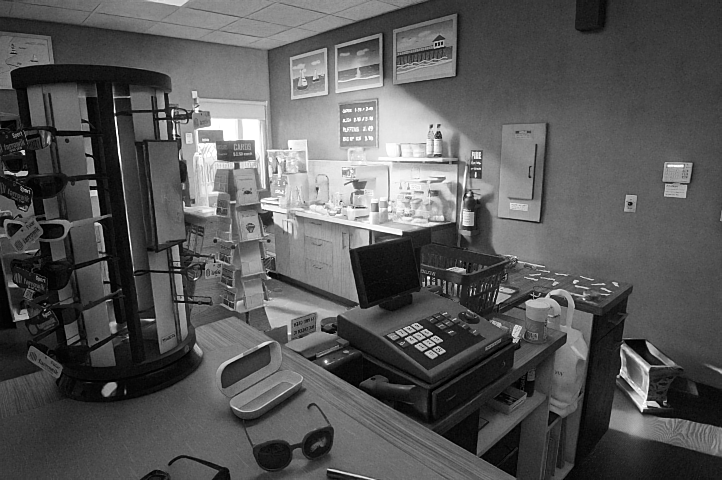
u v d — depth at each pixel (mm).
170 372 962
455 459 736
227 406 882
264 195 6038
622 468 2132
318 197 5383
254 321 3295
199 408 875
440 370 1088
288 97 5544
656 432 2393
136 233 1113
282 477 689
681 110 2582
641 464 2153
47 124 797
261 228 2809
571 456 2014
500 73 3414
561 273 2296
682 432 2382
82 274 860
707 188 2548
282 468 703
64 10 3804
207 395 922
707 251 2597
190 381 977
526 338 1515
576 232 3177
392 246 1343
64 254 856
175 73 4986
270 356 983
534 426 1712
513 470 1627
